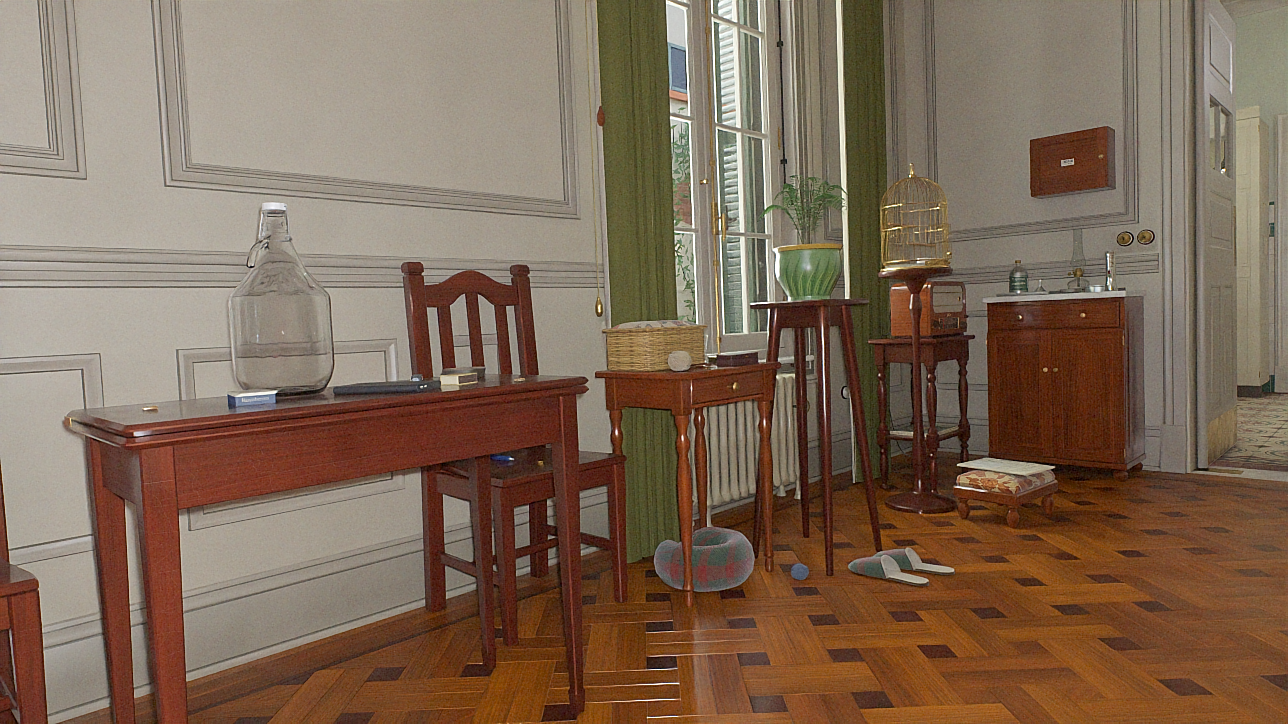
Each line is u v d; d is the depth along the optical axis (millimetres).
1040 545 2769
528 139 2729
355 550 2287
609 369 2478
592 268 2905
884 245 3924
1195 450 3909
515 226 2692
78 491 1820
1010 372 3984
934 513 3257
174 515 1142
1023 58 4232
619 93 2623
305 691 1874
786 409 3563
